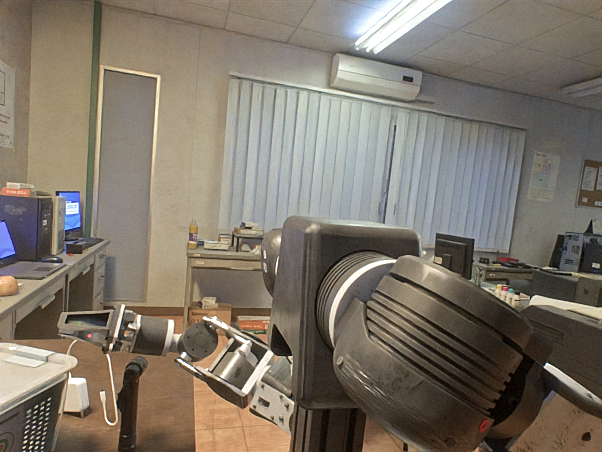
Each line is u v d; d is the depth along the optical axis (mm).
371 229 354
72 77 3296
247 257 3167
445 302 230
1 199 2123
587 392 277
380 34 3169
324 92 3838
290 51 3771
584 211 5052
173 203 3642
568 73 3808
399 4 2685
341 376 239
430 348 215
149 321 575
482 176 4472
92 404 758
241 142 3671
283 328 390
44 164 3316
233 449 1894
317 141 3871
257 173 3741
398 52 3703
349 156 3982
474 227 4530
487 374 215
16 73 2961
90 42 3302
